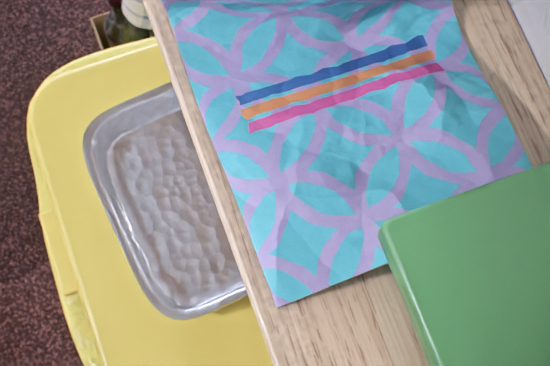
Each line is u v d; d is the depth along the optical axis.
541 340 0.320
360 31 0.428
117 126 0.886
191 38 0.419
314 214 0.390
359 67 0.422
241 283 0.862
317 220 0.390
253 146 0.403
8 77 1.685
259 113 0.411
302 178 0.394
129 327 0.849
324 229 0.389
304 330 0.392
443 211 0.332
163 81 0.919
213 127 0.413
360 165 0.396
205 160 0.413
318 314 0.394
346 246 0.386
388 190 0.393
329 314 0.394
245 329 0.850
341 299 0.396
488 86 0.416
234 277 0.863
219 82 0.422
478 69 0.422
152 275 0.856
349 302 0.395
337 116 0.405
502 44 0.431
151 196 0.885
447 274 0.326
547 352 0.319
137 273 0.823
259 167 0.399
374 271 0.400
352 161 0.396
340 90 0.414
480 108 0.408
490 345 0.319
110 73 0.921
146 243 0.871
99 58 0.945
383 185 0.394
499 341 0.319
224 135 0.410
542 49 0.421
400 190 0.393
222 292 0.859
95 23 1.555
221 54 0.423
